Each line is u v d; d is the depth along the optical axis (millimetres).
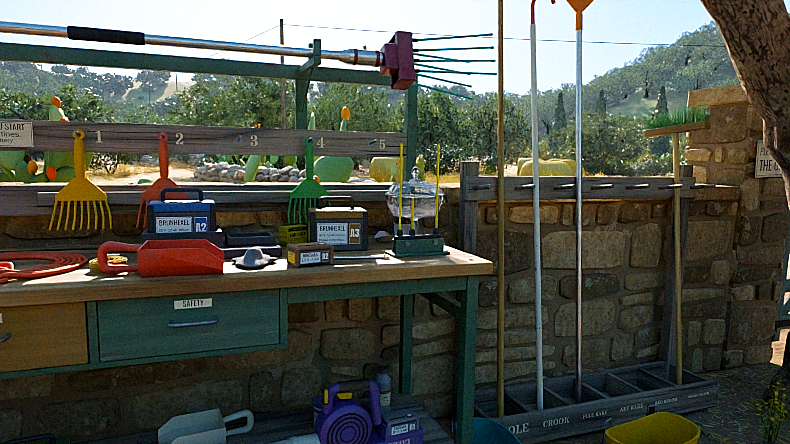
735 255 2954
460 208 2241
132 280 1311
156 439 1819
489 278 2427
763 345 3124
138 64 1710
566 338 2625
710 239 2862
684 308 2855
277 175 9914
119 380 1914
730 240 2938
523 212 2422
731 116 2943
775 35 2186
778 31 2179
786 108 2242
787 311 3321
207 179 12379
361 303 2200
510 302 2484
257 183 2283
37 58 1613
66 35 1444
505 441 1934
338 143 1973
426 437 1864
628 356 2754
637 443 2028
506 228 2425
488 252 2384
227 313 1394
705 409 2528
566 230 2544
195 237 1588
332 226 1737
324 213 1726
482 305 2415
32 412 1844
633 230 2684
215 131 1819
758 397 2693
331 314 2165
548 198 2320
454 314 1736
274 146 1894
